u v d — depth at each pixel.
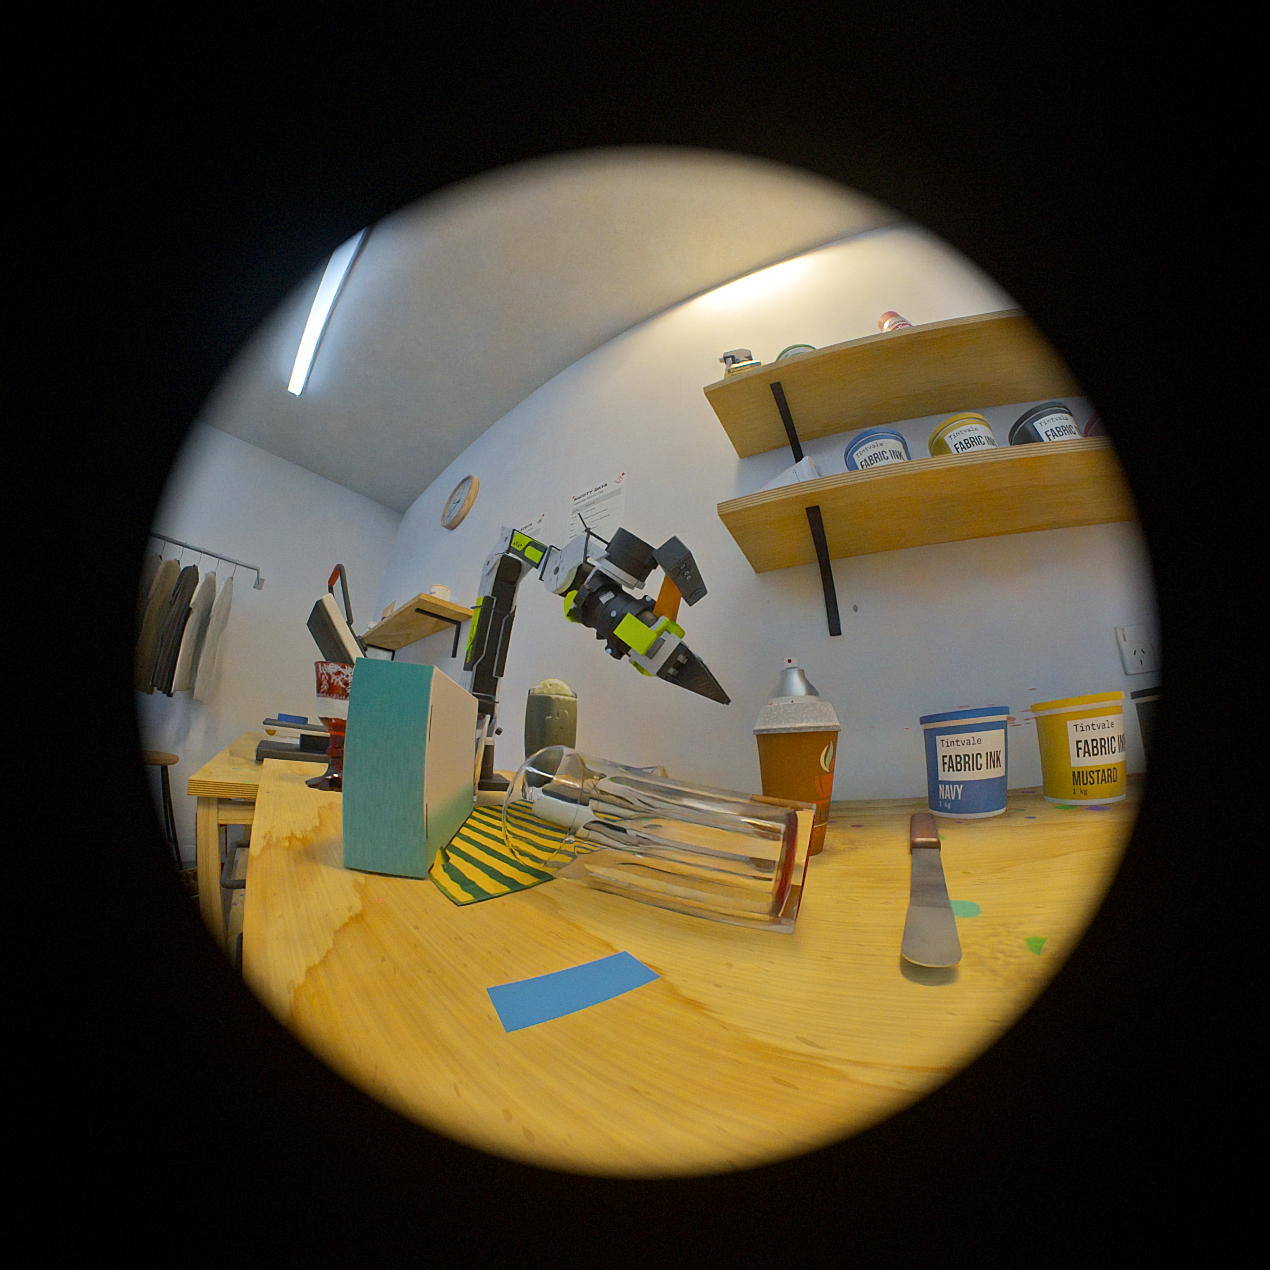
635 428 0.905
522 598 0.996
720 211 0.622
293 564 1.597
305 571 1.675
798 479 0.447
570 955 0.112
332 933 0.084
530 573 1.001
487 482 1.399
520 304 0.968
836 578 0.535
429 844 0.170
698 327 0.886
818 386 0.471
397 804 0.161
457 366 1.217
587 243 0.747
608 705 0.739
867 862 0.197
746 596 0.621
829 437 0.580
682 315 0.957
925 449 0.466
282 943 0.066
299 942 0.071
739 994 0.087
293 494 1.550
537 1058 0.056
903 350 0.356
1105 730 0.169
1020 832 0.171
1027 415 0.265
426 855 0.162
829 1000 0.076
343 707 0.334
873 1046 0.052
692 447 0.769
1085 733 0.184
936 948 0.078
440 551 1.519
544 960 0.106
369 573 2.107
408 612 1.080
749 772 0.553
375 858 0.149
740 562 0.641
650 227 0.694
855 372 0.424
